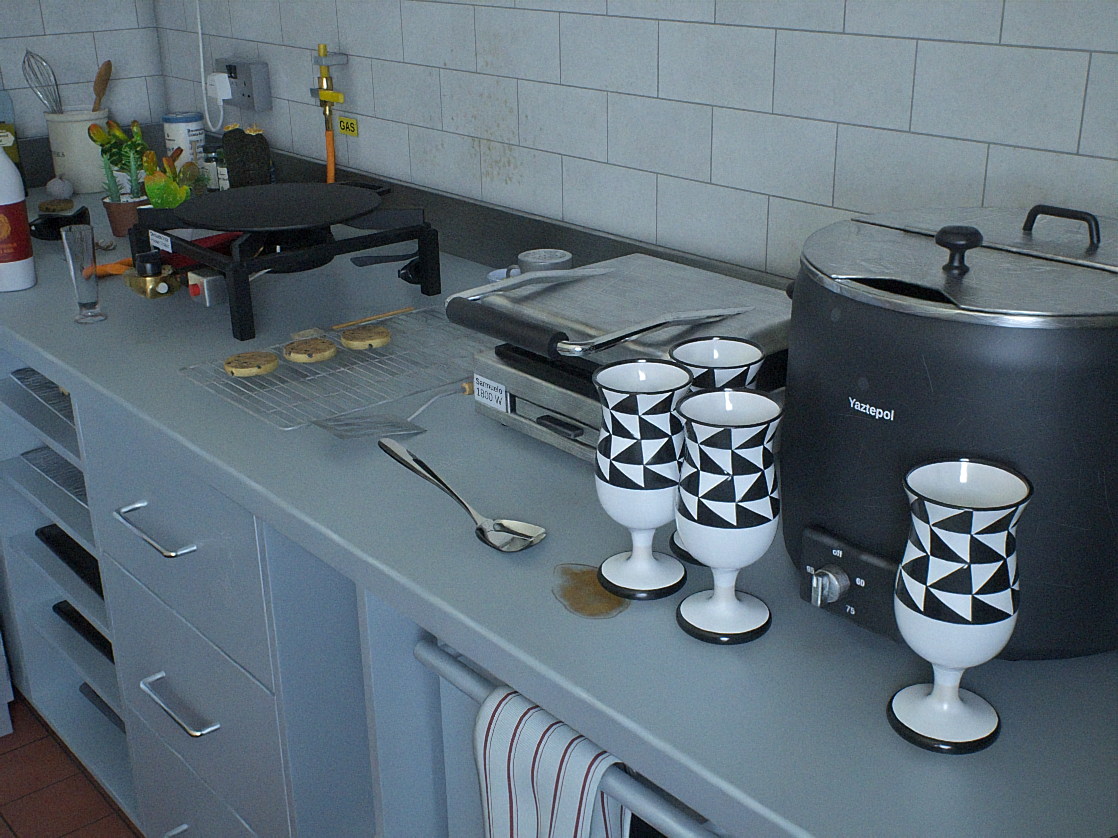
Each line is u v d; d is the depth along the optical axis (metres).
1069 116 1.320
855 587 1.000
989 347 0.896
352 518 1.263
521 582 1.139
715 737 0.926
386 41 2.200
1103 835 0.826
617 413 1.051
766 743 0.918
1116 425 0.903
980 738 0.902
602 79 1.823
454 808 1.386
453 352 1.720
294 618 1.470
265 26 2.493
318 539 1.256
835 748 0.912
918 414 0.933
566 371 1.370
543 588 1.129
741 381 1.096
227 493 1.397
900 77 1.458
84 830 2.225
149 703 1.867
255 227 1.803
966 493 0.901
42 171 2.764
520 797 1.133
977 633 0.862
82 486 2.122
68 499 2.077
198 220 1.845
